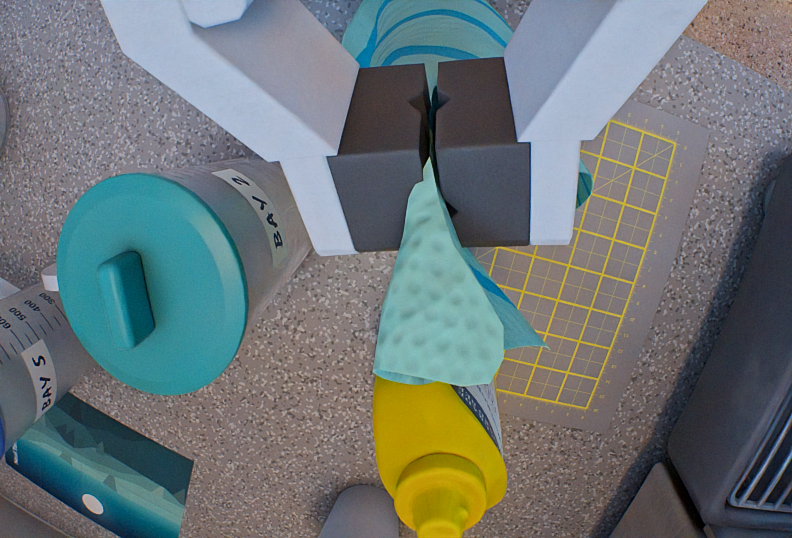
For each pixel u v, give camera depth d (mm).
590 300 368
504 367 388
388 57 155
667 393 386
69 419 449
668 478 343
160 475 454
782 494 281
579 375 385
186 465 446
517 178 55
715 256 353
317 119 54
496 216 60
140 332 201
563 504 422
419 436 237
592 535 431
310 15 60
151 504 467
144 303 205
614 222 351
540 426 402
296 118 51
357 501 405
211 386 418
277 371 408
